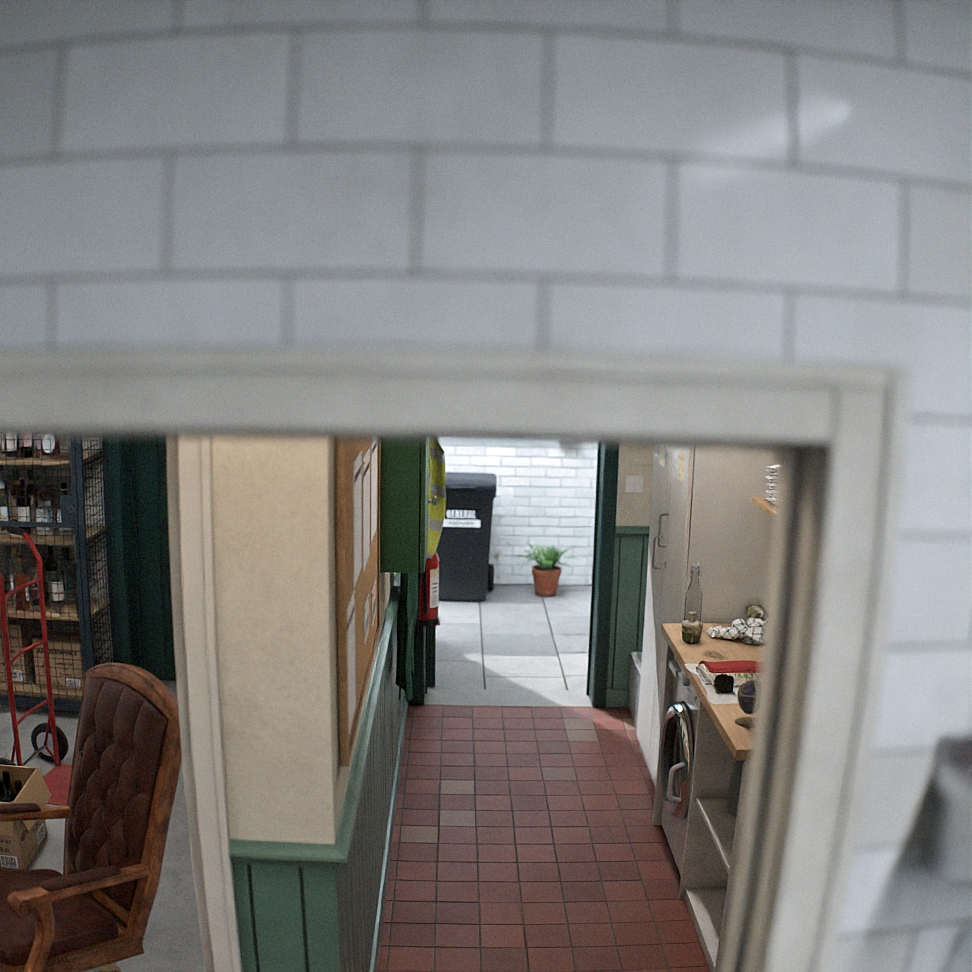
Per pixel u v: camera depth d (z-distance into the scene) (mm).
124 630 5744
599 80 840
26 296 859
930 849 959
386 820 4208
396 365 851
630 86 841
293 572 2189
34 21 814
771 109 847
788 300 877
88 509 5643
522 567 8379
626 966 3448
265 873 2314
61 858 3958
